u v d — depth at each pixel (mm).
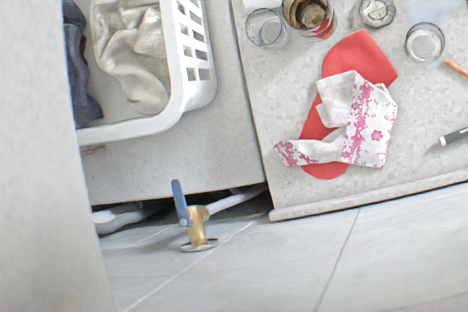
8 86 256
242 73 904
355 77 820
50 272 245
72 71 804
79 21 853
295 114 832
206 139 871
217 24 916
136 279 478
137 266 542
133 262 567
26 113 268
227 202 772
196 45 802
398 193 766
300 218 770
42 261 241
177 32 653
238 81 893
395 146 821
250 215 890
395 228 572
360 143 796
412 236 516
